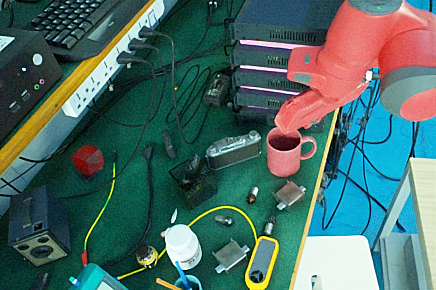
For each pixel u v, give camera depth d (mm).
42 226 767
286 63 860
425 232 917
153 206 905
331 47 585
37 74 584
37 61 579
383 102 558
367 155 1787
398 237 1354
